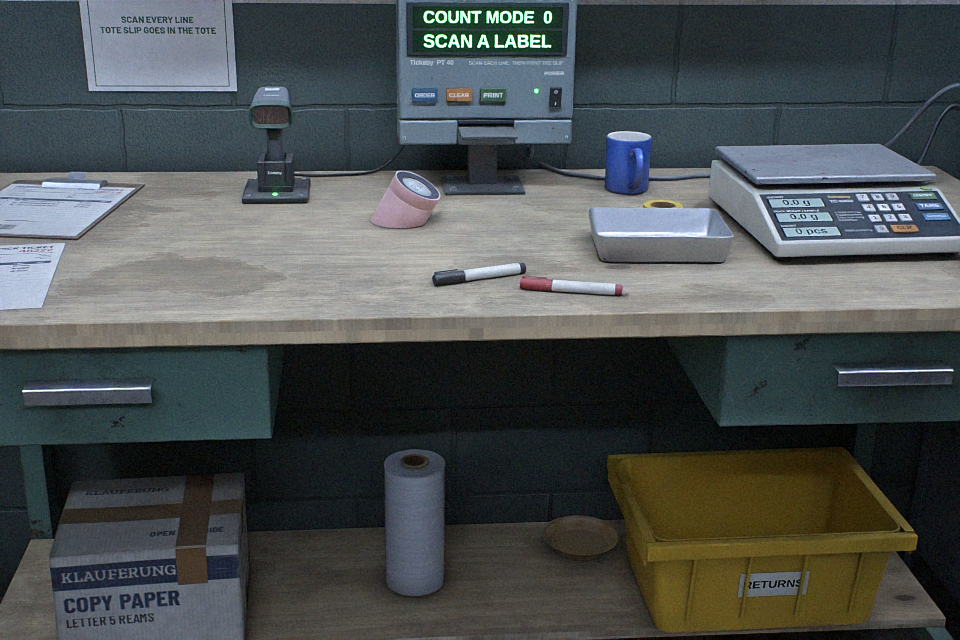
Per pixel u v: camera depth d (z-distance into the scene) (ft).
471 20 6.768
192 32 7.230
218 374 5.404
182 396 5.426
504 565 7.698
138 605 6.705
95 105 7.340
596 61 7.504
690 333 5.423
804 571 6.917
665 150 7.742
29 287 5.530
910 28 7.602
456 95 6.904
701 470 7.716
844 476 7.652
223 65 7.312
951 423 8.184
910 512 8.812
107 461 8.171
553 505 8.586
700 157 7.779
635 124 7.666
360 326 5.276
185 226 6.436
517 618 7.179
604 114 7.626
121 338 5.202
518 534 8.043
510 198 7.031
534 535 8.035
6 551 8.342
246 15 7.230
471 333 5.333
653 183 7.384
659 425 8.434
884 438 8.623
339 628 7.065
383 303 5.416
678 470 7.700
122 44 7.219
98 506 7.019
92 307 5.319
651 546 6.697
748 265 5.975
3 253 5.972
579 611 7.253
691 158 7.776
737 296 5.565
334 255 6.028
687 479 7.722
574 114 7.609
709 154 7.777
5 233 6.230
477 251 6.119
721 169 6.721
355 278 5.718
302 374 8.070
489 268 5.723
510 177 7.375
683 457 7.681
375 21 7.306
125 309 5.302
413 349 8.075
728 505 7.797
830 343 5.609
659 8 7.424
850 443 8.444
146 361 5.353
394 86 7.452
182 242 6.183
